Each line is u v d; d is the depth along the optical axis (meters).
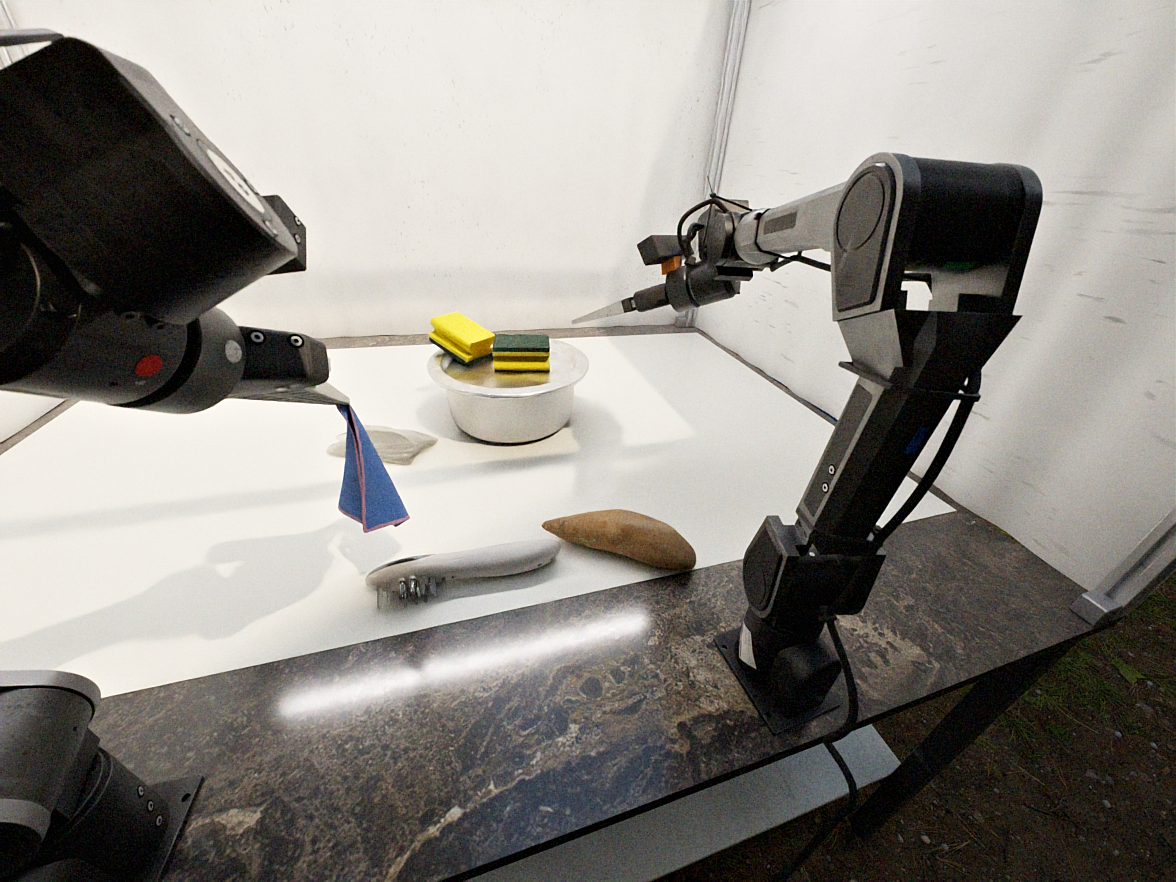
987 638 0.482
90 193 0.132
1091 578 0.546
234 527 0.553
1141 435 0.492
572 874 0.671
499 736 0.371
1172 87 0.444
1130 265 0.486
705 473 0.718
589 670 0.425
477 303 1.211
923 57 0.670
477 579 0.508
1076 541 0.557
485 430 0.725
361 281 1.097
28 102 0.120
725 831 0.727
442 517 0.593
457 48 0.925
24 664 0.393
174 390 0.195
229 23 0.810
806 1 0.865
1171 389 0.467
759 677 0.414
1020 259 0.234
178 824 0.304
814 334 0.940
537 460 0.721
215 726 0.363
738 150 1.122
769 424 0.877
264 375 0.233
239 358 0.220
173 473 0.635
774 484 0.704
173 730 0.358
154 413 0.771
